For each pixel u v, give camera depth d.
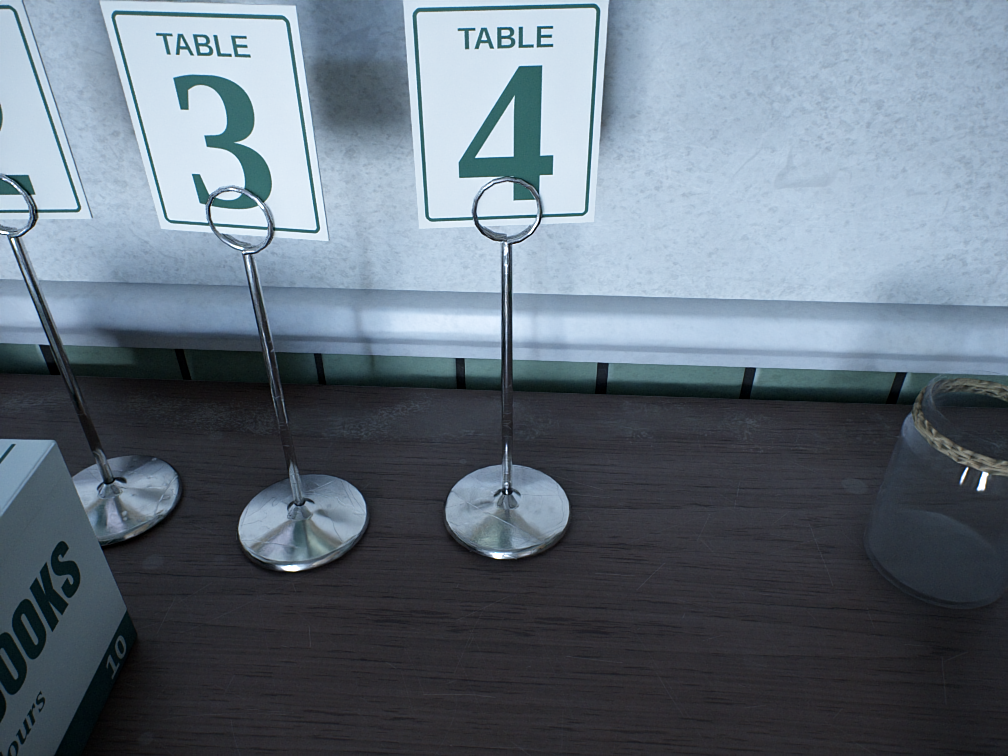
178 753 0.333
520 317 0.504
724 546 0.423
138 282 0.539
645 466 0.475
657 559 0.416
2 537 0.279
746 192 0.473
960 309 0.501
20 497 0.288
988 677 0.359
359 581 0.406
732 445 0.489
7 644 0.283
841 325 0.492
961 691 0.353
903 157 0.455
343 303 0.514
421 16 0.294
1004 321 0.489
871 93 0.436
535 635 0.379
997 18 0.411
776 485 0.460
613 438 0.496
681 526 0.435
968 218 0.473
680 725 0.341
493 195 0.336
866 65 0.428
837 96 0.438
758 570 0.410
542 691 0.355
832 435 0.496
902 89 0.434
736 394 0.550
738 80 0.437
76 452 0.490
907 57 0.424
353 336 0.518
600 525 0.436
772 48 0.426
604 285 0.515
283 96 0.301
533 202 0.339
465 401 0.528
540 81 0.310
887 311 0.500
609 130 0.458
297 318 0.515
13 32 0.309
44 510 0.304
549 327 0.505
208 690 0.357
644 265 0.505
